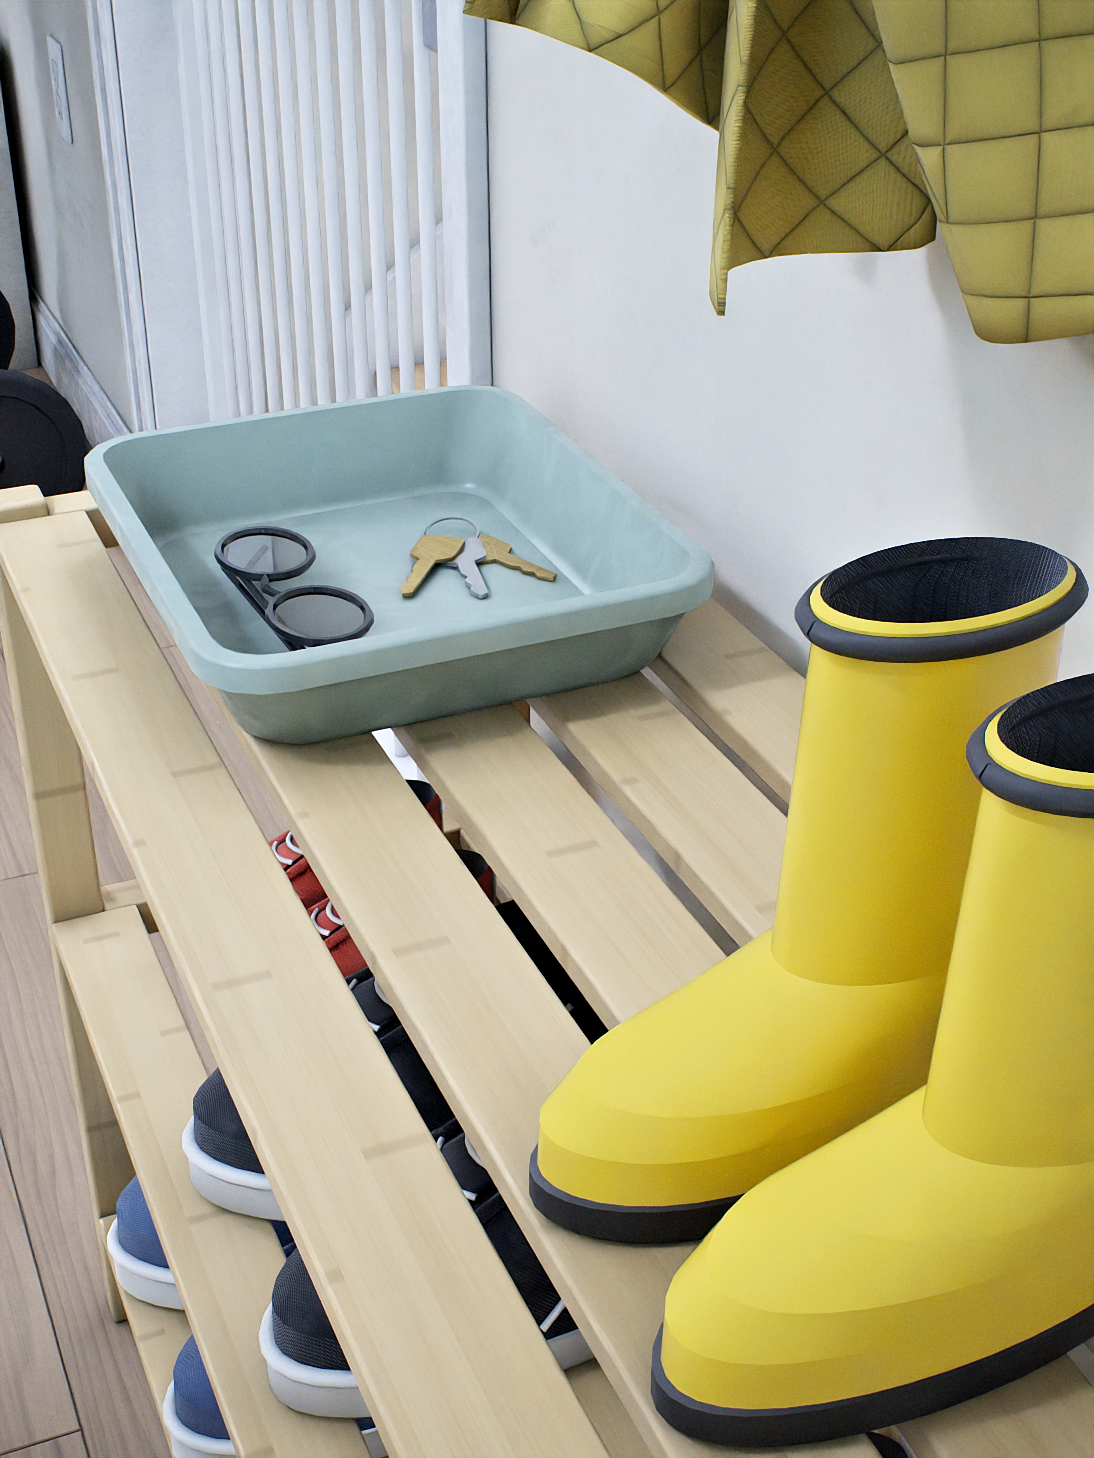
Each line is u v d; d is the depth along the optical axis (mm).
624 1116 521
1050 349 655
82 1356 1213
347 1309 515
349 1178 558
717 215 578
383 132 2134
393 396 975
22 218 2815
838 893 519
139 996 1024
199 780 750
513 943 657
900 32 530
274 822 1752
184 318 2120
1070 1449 474
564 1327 790
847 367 779
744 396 865
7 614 990
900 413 749
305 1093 591
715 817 725
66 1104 1420
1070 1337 494
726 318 866
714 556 925
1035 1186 468
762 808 730
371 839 713
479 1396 489
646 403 962
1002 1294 472
